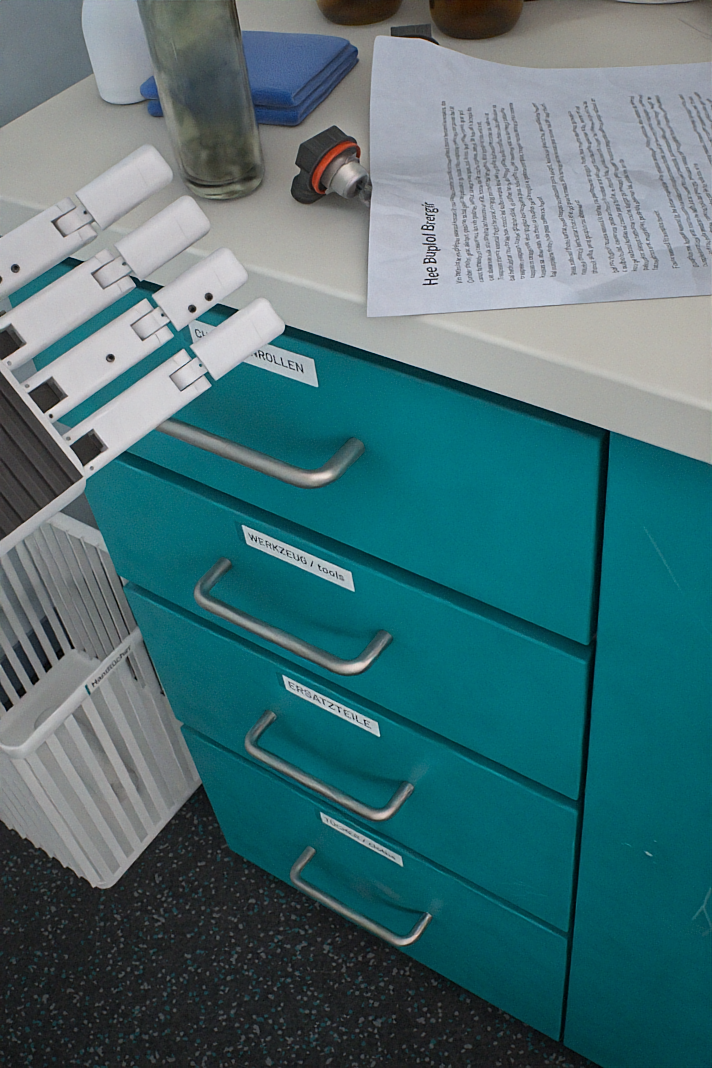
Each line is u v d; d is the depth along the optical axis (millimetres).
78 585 1360
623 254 486
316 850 1042
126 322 351
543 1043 1112
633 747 622
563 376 446
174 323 356
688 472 463
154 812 1348
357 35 689
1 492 308
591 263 484
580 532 528
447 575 616
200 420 656
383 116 588
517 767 714
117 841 1325
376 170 551
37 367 729
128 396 349
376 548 639
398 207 519
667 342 441
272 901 1254
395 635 692
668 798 636
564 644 606
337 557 670
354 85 637
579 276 478
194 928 1241
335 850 1013
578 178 536
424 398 529
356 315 493
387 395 543
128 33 622
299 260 511
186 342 611
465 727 718
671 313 454
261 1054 1135
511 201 527
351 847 984
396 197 523
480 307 469
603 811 689
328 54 628
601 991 882
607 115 578
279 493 660
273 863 1146
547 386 454
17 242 338
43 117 655
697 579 502
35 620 1441
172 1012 1175
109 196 347
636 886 729
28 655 1453
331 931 1222
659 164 538
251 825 1104
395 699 748
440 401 523
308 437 605
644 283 470
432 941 1029
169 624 884
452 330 465
